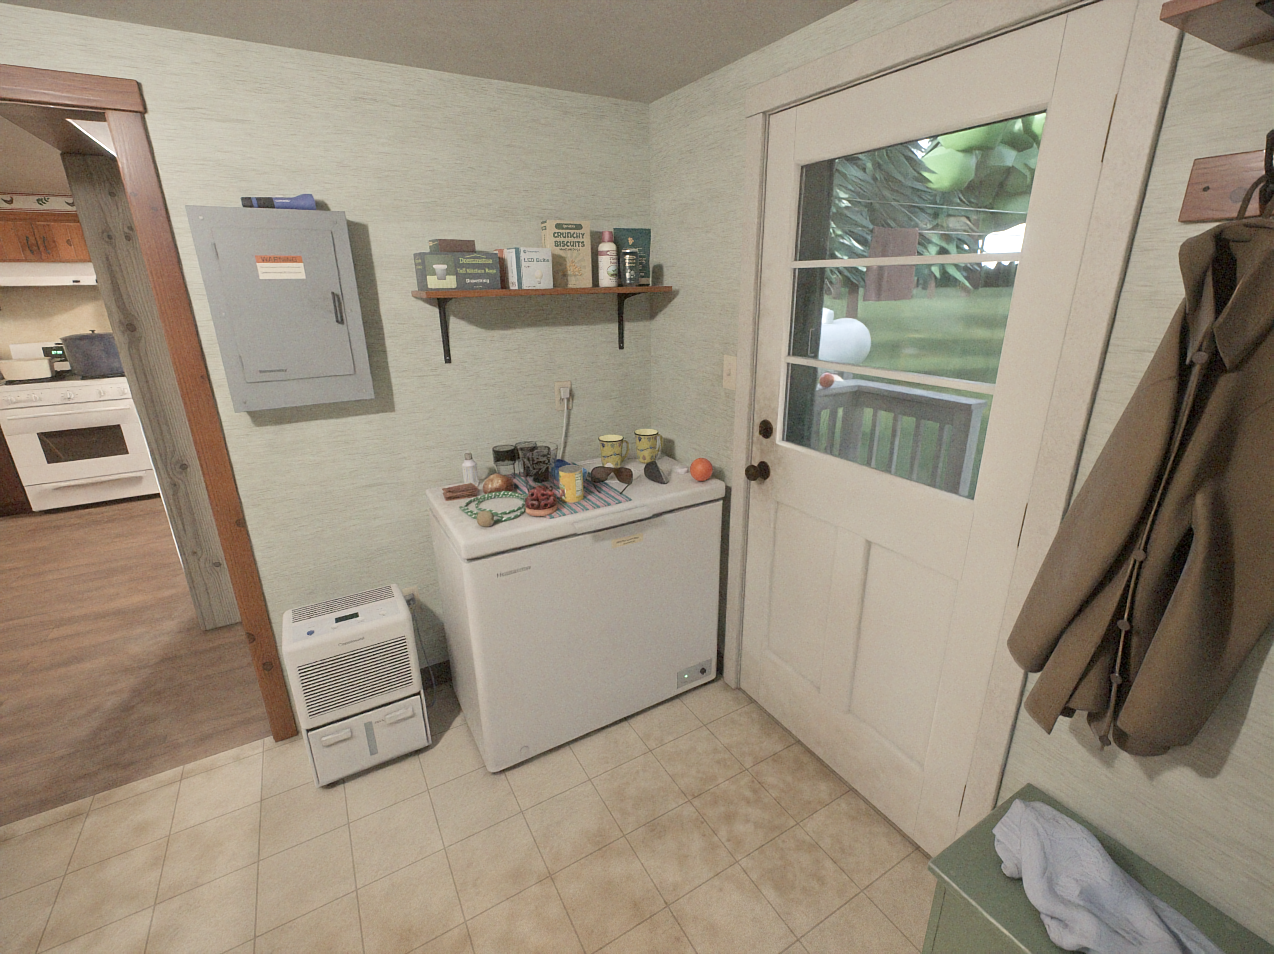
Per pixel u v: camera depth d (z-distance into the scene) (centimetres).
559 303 211.9
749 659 215.0
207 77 148.2
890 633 158.5
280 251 157.3
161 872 157.2
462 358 199.6
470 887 152.2
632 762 190.9
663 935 140.5
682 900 148.3
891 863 156.9
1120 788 113.7
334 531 193.6
